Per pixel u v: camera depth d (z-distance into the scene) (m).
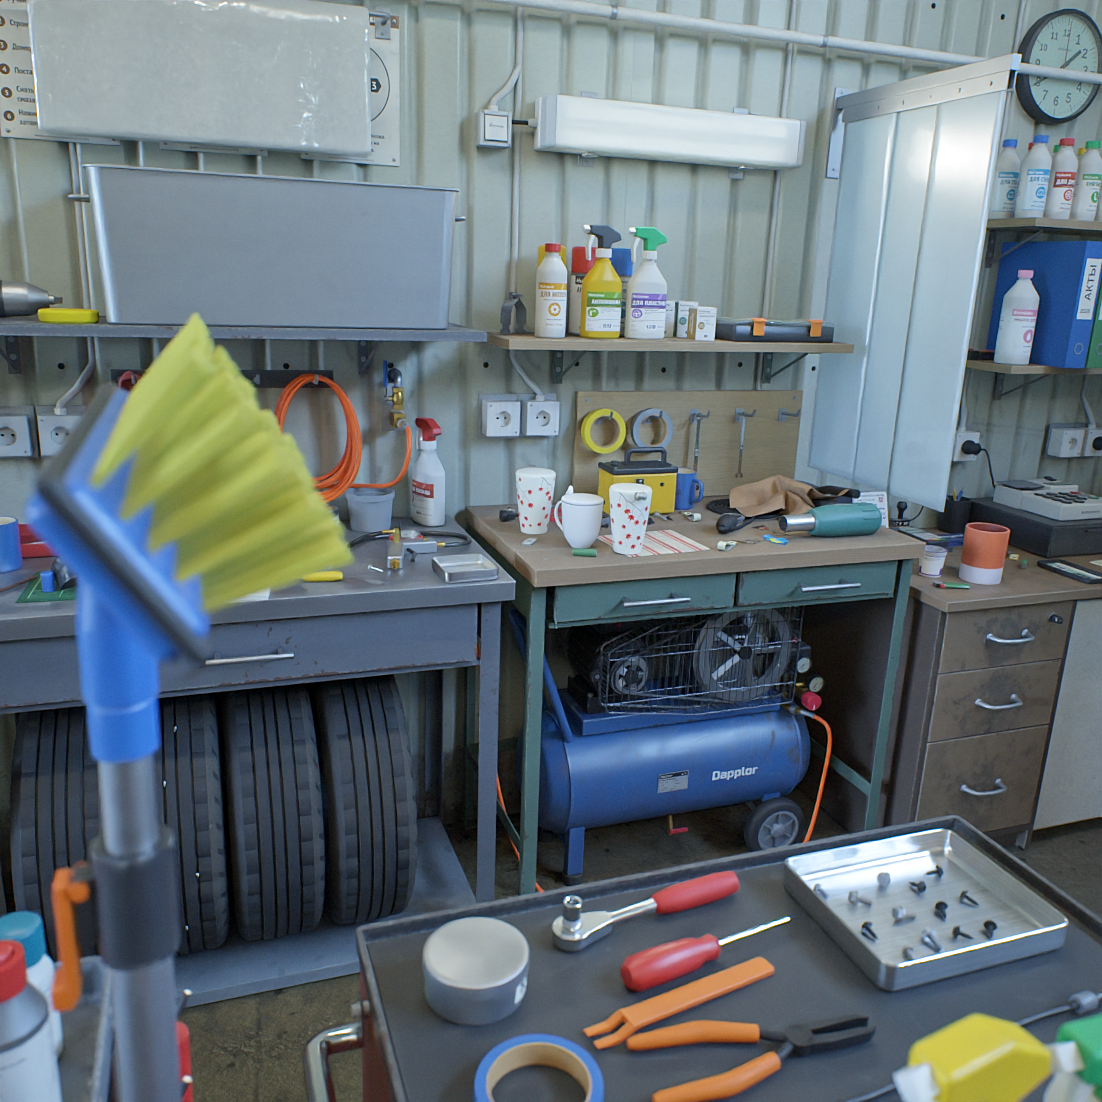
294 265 1.827
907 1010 0.832
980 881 1.008
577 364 2.395
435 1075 0.746
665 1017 0.813
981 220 2.623
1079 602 2.450
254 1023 1.914
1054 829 2.717
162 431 0.422
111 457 0.316
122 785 0.453
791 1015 0.821
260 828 1.832
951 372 2.791
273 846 1.847
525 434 2.361
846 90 2.440
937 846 1.060
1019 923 0.945
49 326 1.707
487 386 2.337
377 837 1.908
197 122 1.894
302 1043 1.871
